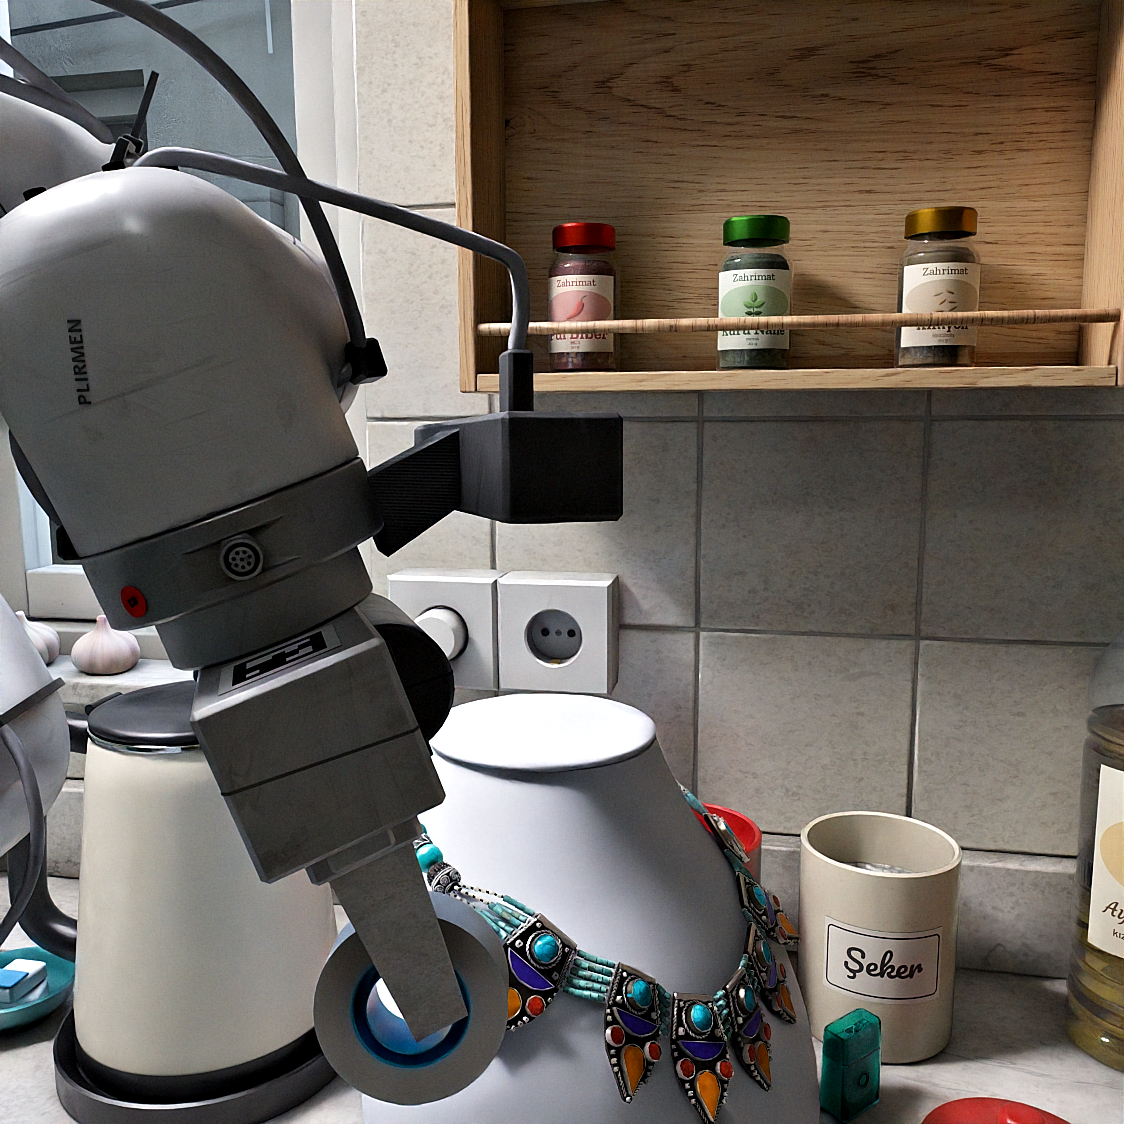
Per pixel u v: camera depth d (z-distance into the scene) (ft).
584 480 0.785
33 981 2.163
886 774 2.355
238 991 1.831
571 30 2.243
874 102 2.138
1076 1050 2.032
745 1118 1.329
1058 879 2.249
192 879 1.797
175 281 0.752
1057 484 2.189
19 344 0.758
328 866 0.832
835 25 2.132
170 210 0.760
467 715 1.579
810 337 2.233
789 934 1.564
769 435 2.299
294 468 0.810
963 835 2.339
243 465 0.784
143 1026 1.803
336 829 0.740
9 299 0.754
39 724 1.243
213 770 0.713
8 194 0.902
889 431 2.244
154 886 1.792
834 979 2.008
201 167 0.838
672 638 2.414
